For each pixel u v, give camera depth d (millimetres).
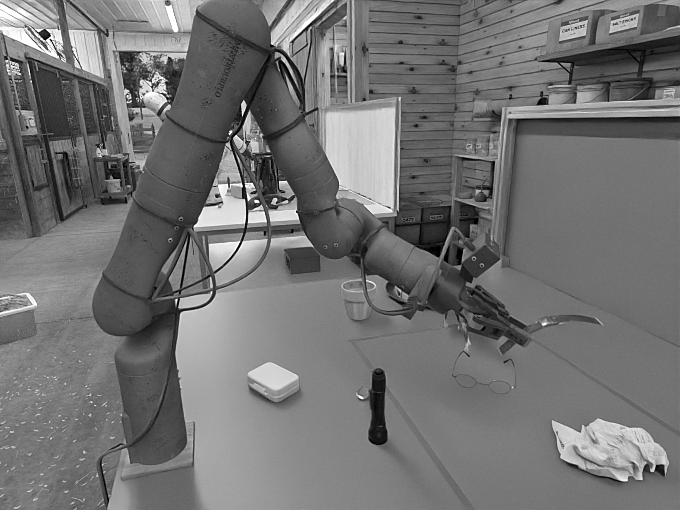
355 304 1274
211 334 1227
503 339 1173
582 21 2572
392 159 3019
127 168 8791
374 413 789
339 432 833
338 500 684
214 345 1166
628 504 668
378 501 681
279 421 866
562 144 1425
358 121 3586
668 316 1141
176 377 751
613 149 1248
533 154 1556
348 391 958
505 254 1761
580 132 1352
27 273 4450
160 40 11398
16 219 5745
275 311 1369
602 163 1288
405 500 682
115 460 1955
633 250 1219
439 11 4085
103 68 11131
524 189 1618
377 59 4051
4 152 5497
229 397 944
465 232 4090
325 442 807
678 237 1097
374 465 752
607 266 1305
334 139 4317
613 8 2628
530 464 749
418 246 3935
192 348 1152
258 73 598
